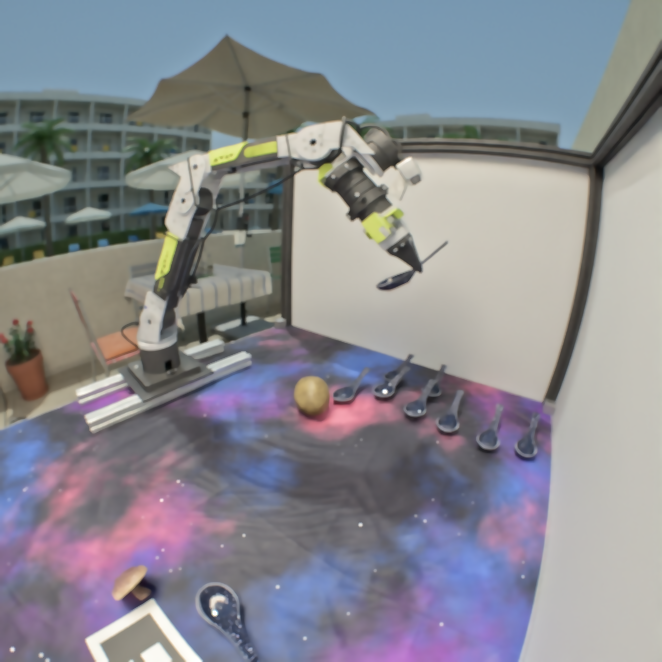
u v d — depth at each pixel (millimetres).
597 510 191
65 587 180
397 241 389
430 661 165
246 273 1876
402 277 437
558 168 461
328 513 364
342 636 200
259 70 1565
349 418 579
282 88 2075
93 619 160
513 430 523
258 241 3450
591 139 2192
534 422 496
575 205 463
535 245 549
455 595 234
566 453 367
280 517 353
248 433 519
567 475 322
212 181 489
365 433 536
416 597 239
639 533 110
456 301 706
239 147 402
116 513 305
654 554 84
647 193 205
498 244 603
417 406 602
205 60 1270
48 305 1712
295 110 2508
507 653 153
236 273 1890
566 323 543
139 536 282
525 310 602
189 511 340
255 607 226
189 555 275
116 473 374
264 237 3509
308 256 956
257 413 580
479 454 467
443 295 724
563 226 495
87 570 212
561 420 469
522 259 577
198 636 182
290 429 539
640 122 181
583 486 251
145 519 310
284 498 386
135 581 195
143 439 463
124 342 1414
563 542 229
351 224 830
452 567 271
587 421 323
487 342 680
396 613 223
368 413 596
